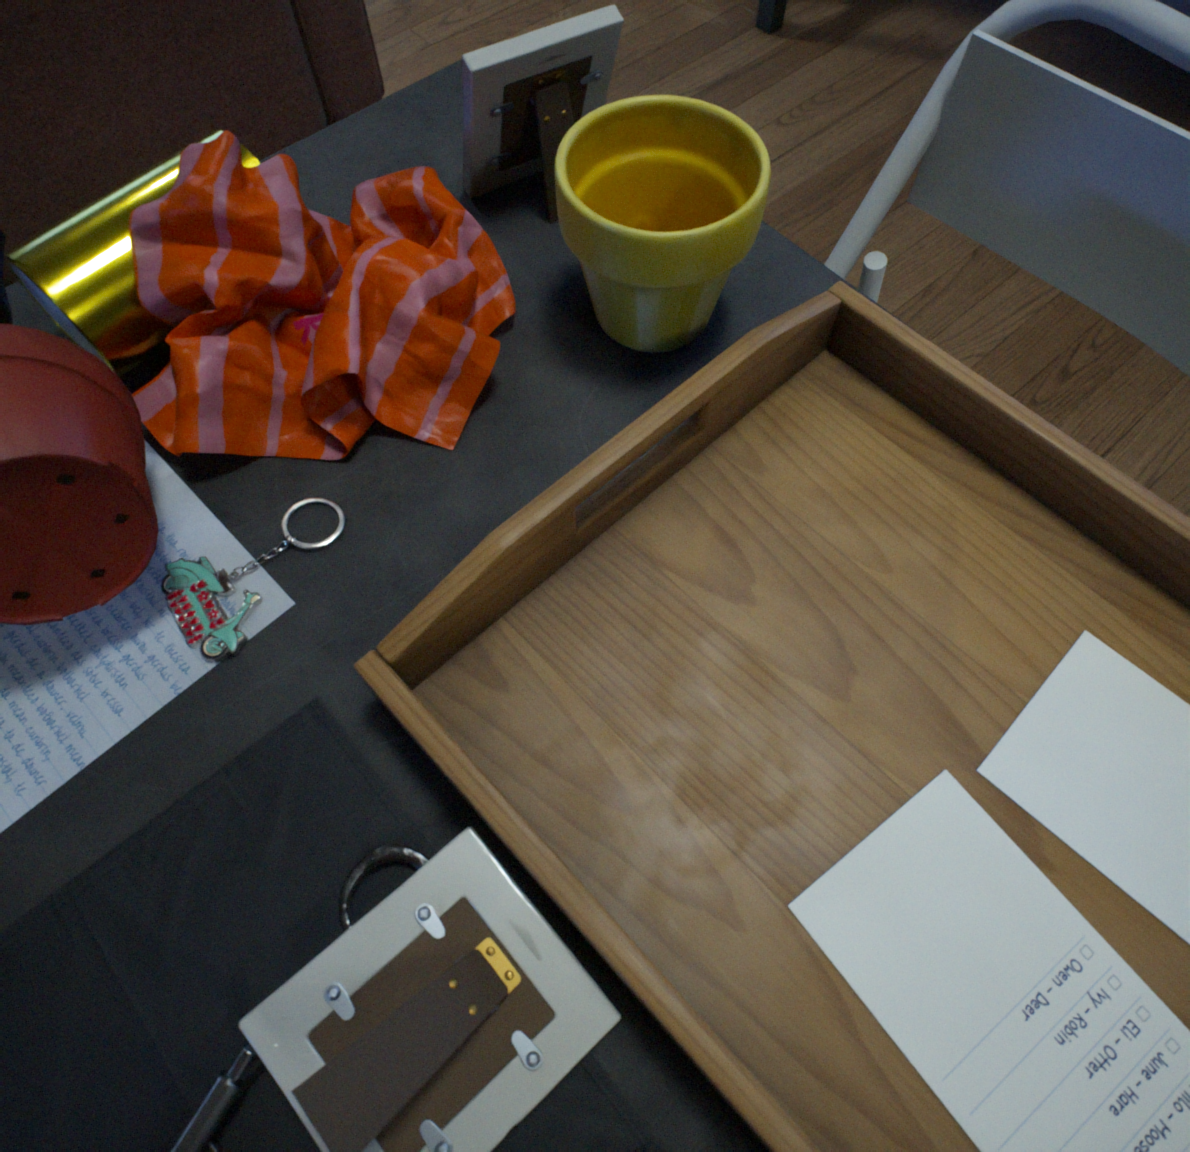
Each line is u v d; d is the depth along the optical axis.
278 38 1.246
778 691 0.363
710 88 1.720
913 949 0.315
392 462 0.427
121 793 0.349
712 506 0.406
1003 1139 0.288
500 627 0.375
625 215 0.455
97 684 0.370
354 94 1.386
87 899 0.329
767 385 0.425
